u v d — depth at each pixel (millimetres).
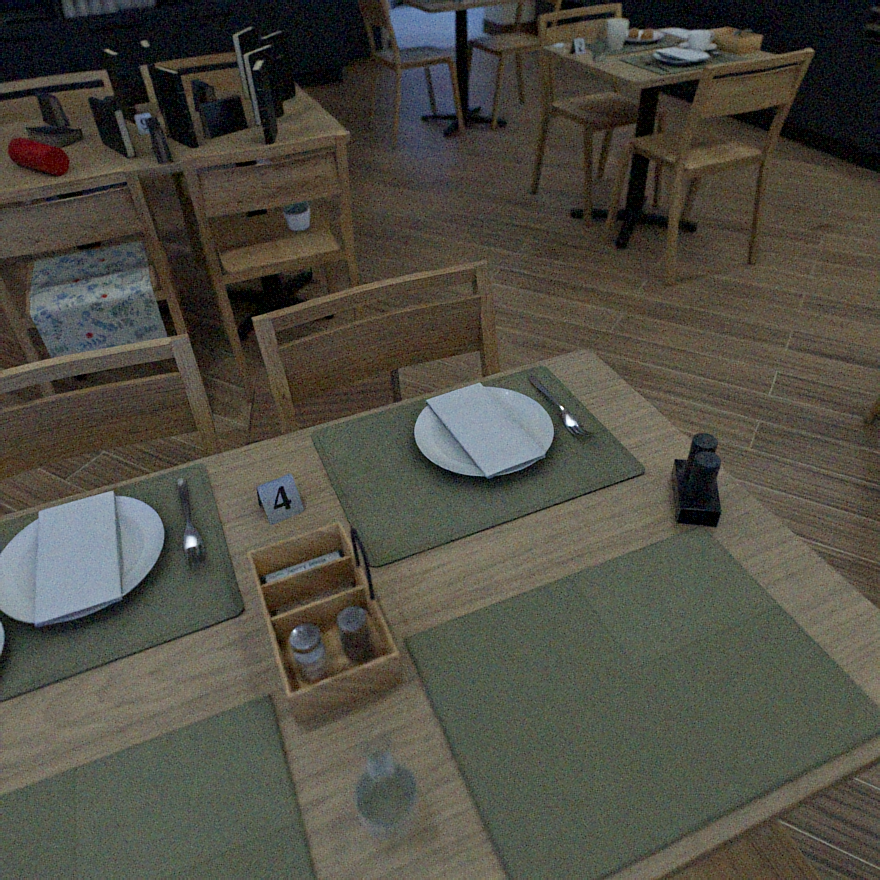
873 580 1760
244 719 744
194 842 654
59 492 2126
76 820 673
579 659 782
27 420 1165
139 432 1250
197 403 1239
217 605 859
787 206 3498
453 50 6401
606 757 698
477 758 702
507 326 2745
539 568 887
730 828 648
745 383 2403
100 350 1173
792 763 686
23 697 779
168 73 2092
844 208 3453
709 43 2911
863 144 3768
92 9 4785
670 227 2812
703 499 917
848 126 3818
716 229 3331
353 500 988
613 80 2697
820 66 3870
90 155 2200
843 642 790
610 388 1168
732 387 2388
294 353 1272
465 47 4421
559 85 5361
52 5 5135
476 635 811
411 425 1109
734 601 832
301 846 647
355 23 6095
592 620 820
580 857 631
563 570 883
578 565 888
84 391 1176
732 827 648
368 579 769
